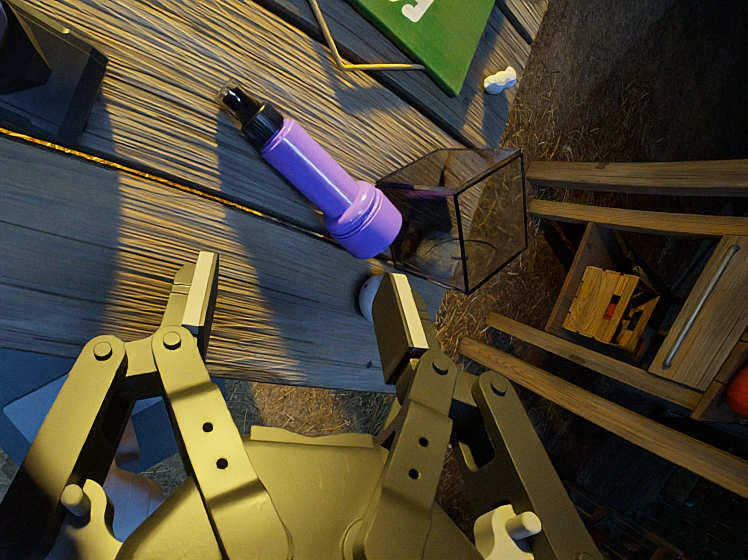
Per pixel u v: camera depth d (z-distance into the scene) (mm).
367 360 338
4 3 121
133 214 216
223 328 265
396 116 270
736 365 993
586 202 1871
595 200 1913
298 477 83
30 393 647
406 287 132
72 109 166
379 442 107
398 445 84
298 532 74
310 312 293
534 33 306
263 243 257
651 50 1712
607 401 1156
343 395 1453
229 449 80
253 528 67
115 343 102
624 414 1090
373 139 268
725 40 2024
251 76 218
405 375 117
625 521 2959
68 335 221
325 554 71
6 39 128
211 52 204
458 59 268
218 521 67
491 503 93
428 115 289
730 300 1000
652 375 1131
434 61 259
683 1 1695
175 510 75
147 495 459
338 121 252
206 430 87
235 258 252
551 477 85
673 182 1088
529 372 1391
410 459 81
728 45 2058
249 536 65
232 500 70
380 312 142
